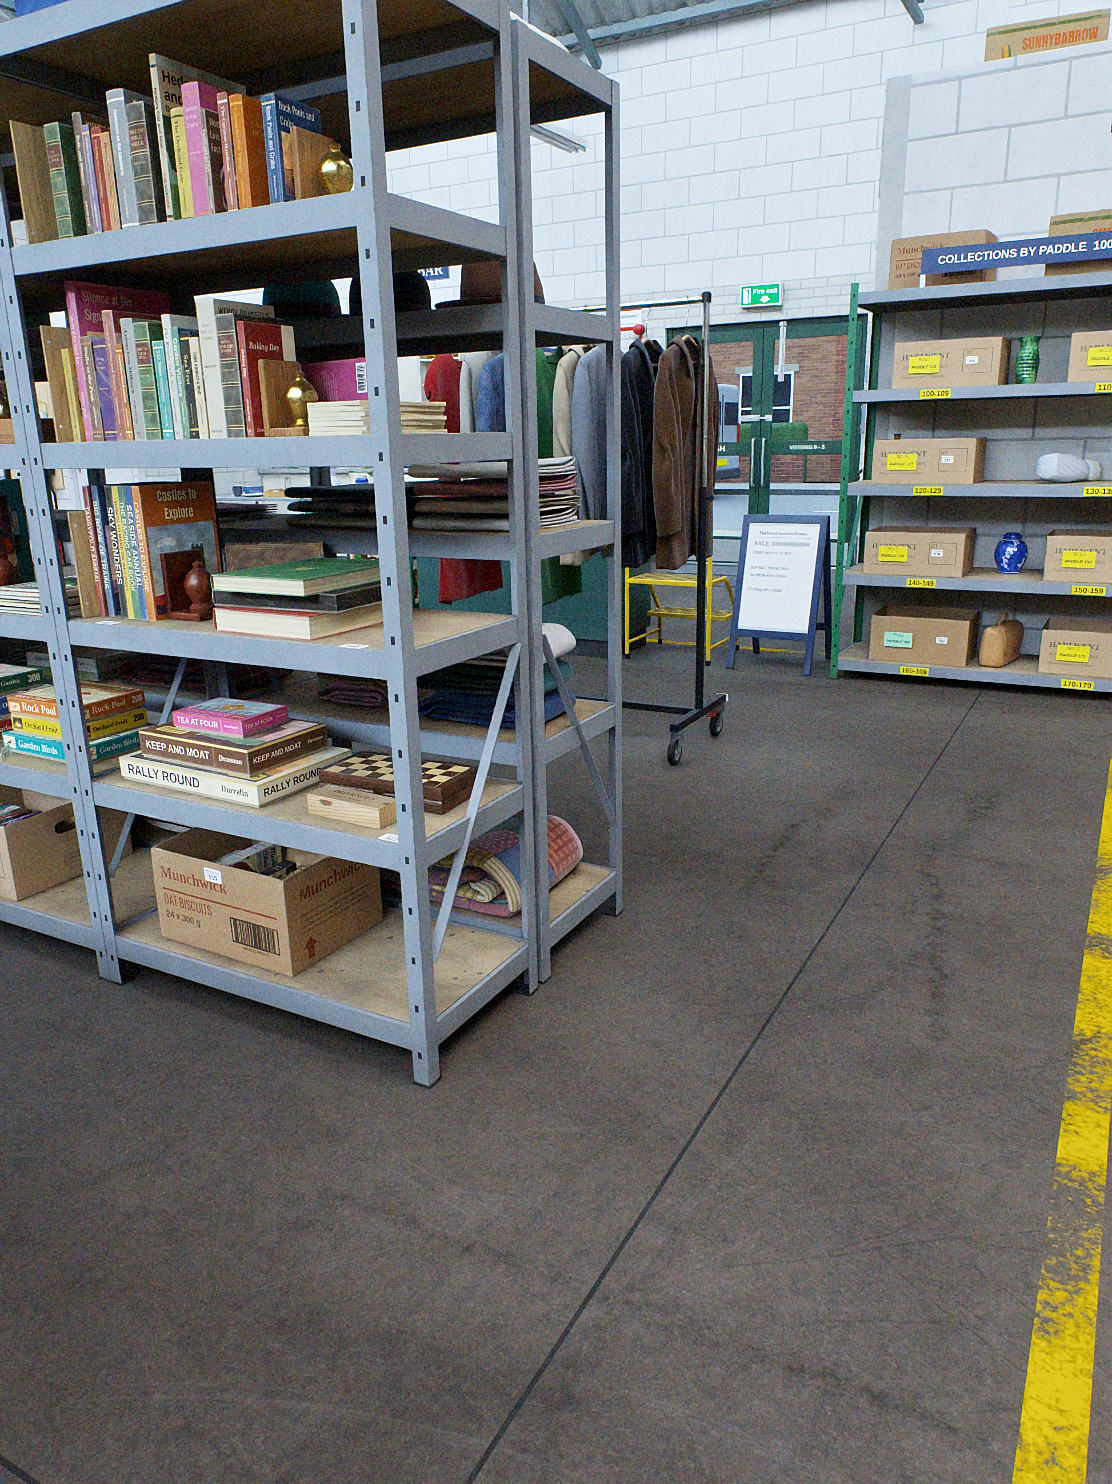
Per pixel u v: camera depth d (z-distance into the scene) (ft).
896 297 15.185
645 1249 5.229
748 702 15.708
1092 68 14.701
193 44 6.332
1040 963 7.912
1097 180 14.998
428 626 6.607
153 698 9.104
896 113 16.000
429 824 6.515
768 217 28.740
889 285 15.494
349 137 8.177
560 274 32.065
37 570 7.136
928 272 14.888
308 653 6.138
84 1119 6.339
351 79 5.048
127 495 6.859
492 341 8.110
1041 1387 4.427
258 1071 6.782
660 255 30.438
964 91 15.505
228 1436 4.296
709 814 11.150
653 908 8.976
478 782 6.685
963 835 10.418
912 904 8.939
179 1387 4.524
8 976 8.075
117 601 7.272
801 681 16.940
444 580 13.896
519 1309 4.887
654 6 27.785
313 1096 6.510
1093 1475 4.055
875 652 16.813
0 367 7.762
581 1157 5.905
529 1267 5.133
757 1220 5.404
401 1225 5.426
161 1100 6.506
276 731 7.334
